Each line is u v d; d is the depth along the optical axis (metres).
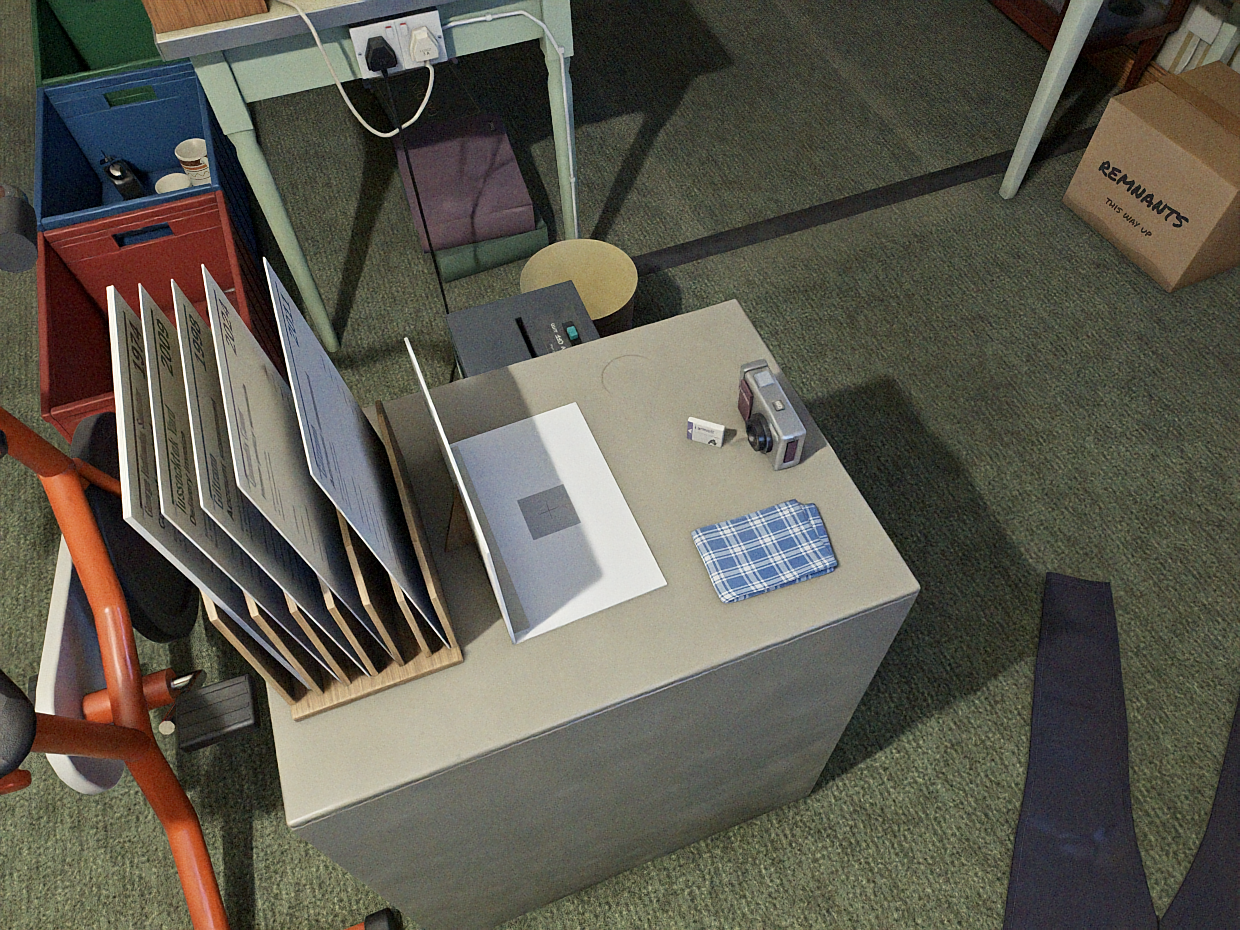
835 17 2.719
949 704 1.506
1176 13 2.216
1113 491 1.737
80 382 1.756
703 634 0.814
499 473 0.918
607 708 0.785
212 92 1.465
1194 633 1.568
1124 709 1.489
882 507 1.729
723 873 1.365
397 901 1.026
